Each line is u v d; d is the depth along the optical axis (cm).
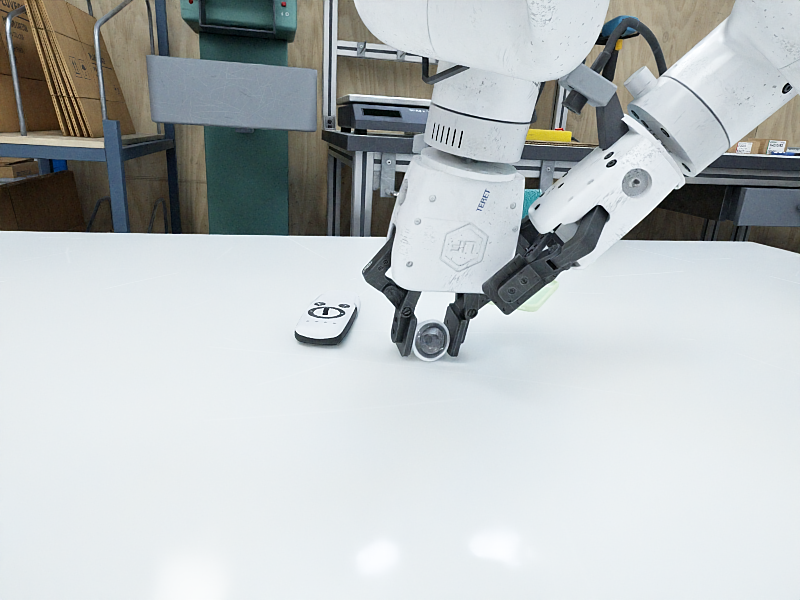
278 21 130.3
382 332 55.9
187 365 46.0
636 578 26.5
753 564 27.9
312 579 25.3
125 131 140.6
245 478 32.0
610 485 33.4
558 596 25.2
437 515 29.9
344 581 25.3
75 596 23.8
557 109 181.4
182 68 105.4
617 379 48.2
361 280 74.2
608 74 154.5
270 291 67.1
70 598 23.7
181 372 44.7
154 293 63.7
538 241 42.0
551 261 40.5
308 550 26.9
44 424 36.3
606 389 46.2
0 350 46.8
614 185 39.9
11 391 40.3
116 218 110.1
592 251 41.4
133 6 158.9
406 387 44.3
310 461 34.0
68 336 50.4
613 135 42.2
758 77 37.8
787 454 38.1
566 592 25.4
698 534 29.7
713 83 38.5
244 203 155.5
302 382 44.1
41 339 49.4
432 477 33.1
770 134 214.2
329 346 51.6
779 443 39.4
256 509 29.5
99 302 59.7
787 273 93.3
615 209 40.3
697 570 27.2
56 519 28.1
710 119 38.9
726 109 38.6
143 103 166.8
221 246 88.8
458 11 28.7
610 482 33.7
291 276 74.1
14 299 59.1
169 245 87.3
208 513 29.1
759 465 36.5
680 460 36.5
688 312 68.6
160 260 78.1
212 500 30.0
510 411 41.5
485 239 43.4
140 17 160.1
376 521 29.2
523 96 37.8
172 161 165.4
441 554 27.2
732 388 47.8
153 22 161.1
